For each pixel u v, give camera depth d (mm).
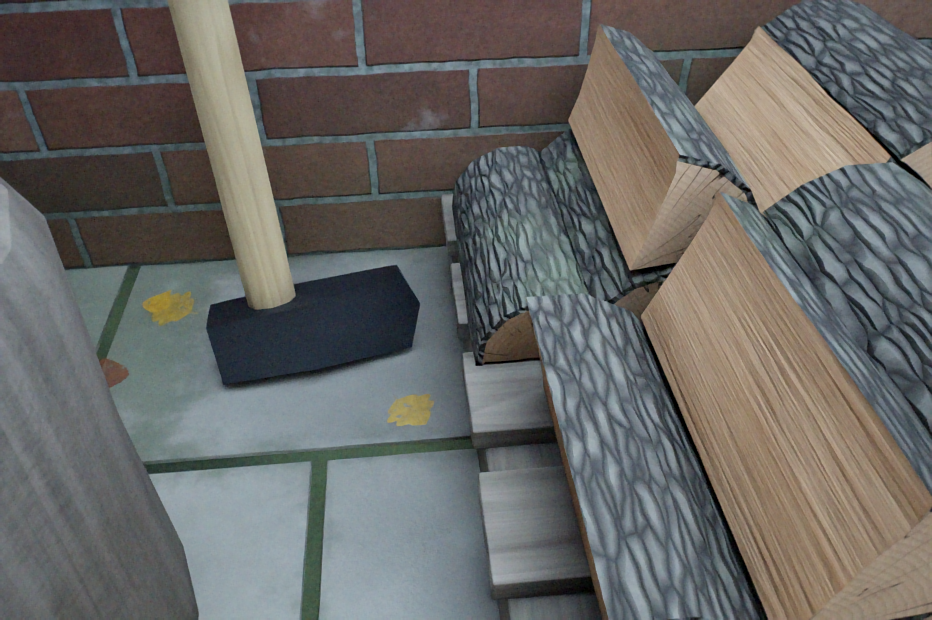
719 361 484
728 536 445
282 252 733
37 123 808
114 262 922
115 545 440
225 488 679
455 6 773
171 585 519
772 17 811
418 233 937
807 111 649
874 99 604
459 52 803
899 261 442
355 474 690
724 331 485
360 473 690
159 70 786
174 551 551
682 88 851
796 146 646
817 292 453
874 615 379
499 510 543
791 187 635
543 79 830
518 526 533
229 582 610
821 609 370
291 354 755
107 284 900
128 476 466
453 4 772
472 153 877
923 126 560
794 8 737
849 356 400
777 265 459
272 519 654
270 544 635
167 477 689
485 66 815
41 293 366
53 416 370
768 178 662
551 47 809
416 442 720
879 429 358
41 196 860
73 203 869
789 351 426
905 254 443
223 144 672
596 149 701
